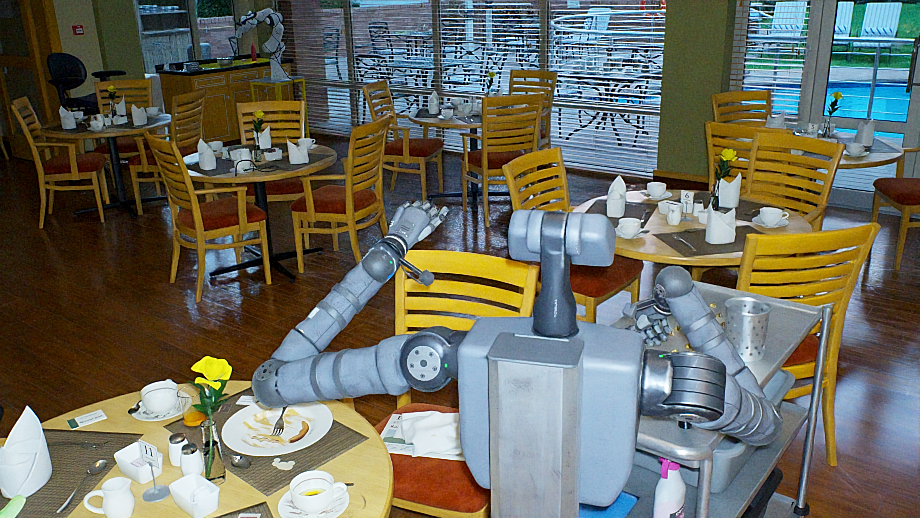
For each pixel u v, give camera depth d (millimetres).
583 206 3806
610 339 1293
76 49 7849
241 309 4567
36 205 6811
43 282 5060
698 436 1710
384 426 2458
